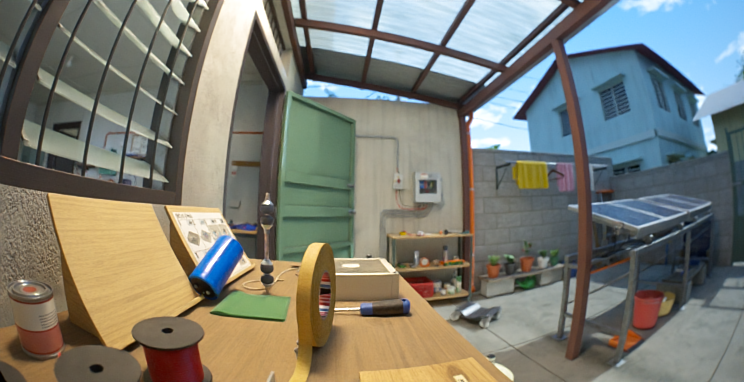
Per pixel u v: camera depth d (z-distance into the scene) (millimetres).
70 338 139
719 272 1148
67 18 1105
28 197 164
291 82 2466
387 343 367
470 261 2726
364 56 2746
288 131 2207
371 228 2987
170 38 652
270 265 589
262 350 309
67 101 2527
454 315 2200
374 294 590
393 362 307
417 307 535
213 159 950
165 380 160
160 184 660
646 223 1127
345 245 2652
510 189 3318
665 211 1335
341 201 2724
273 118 2145
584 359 1101
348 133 2924
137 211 398
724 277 987
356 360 312
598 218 1413
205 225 671
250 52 1587
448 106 3319
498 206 3251
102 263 241
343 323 445
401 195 3100
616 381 751
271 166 2076
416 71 2888
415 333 402
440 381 229
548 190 3410
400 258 2970
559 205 3400
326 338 366
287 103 2172
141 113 2779
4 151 116
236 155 2906
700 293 1072
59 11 181
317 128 2516
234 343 312
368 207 3024
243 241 2751
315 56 2843
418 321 456
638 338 1038
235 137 2939
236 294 512
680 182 2198
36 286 115
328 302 406
